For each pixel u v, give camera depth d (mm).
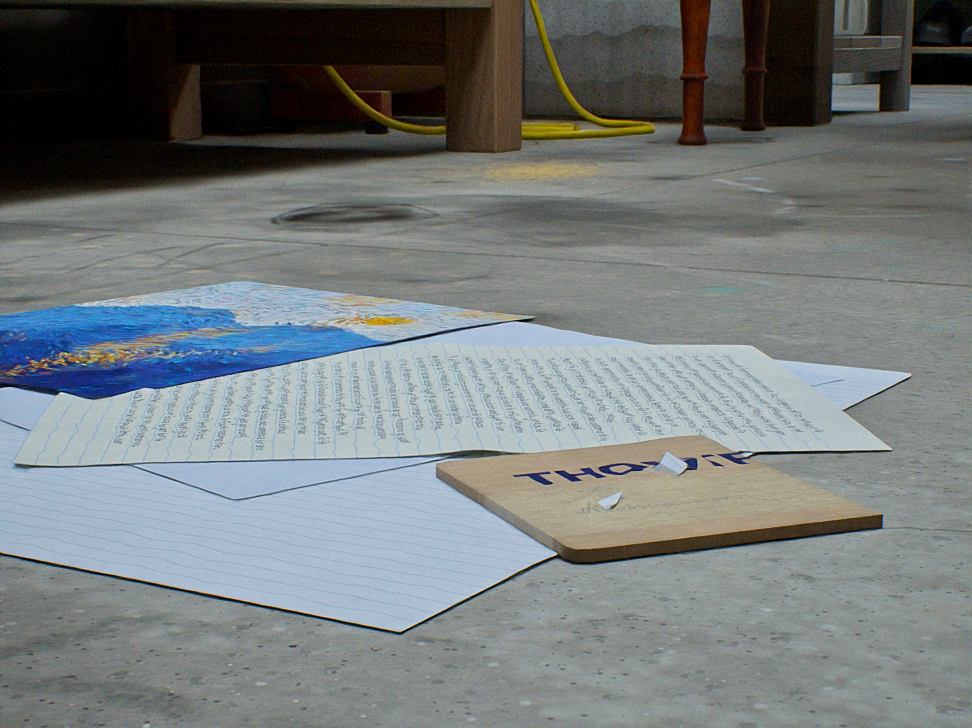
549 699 392
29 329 873
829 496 545
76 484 574
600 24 2883
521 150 2205
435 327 861
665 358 788
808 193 1615
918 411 688
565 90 2752
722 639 430
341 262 1135
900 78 3235
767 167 1925
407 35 2201
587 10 2890
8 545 506
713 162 2000
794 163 1983
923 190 1640
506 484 559
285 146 2287
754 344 836
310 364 775
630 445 611
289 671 409
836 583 474
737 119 2802
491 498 542
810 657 418
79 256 1167
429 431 640
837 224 1355
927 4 5213
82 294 997
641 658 417
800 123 2750
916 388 732
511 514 527
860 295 991
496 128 2150
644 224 1353
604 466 582
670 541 499
